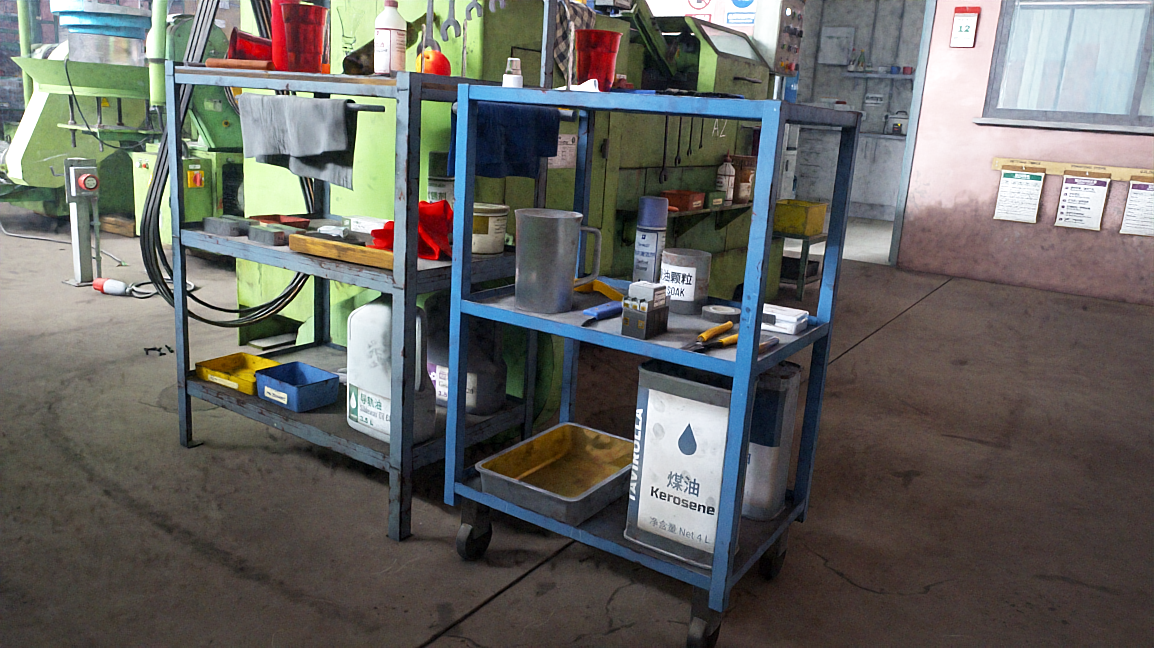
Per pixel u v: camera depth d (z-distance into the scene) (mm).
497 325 1770
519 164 1608
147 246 1826
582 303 1517
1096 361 3283
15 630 1239
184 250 1846
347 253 1565
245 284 2630
